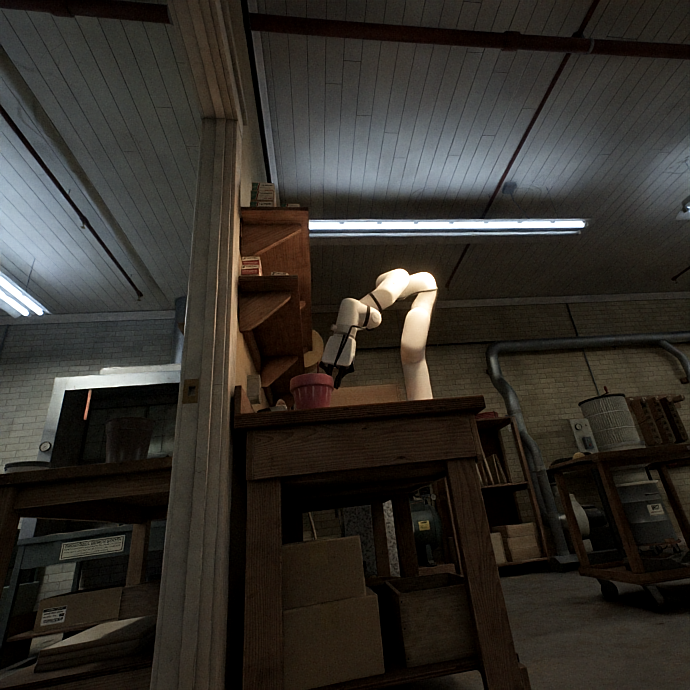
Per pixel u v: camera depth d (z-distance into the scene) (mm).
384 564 2844
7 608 2940
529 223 3514
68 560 3100
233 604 1199
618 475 4457
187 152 3068
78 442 3901
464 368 5265
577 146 3450
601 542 4150
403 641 1108
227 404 1163
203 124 1606
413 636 1113
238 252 1471
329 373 1370
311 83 2708
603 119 3239
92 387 3625
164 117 2806
